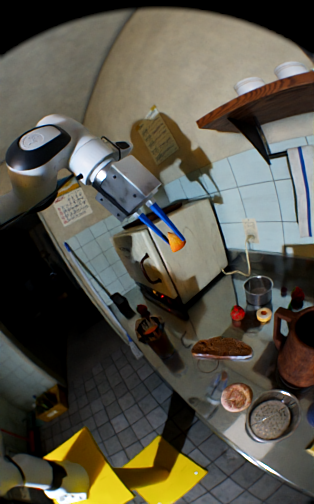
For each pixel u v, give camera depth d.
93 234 1.371
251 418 0.216
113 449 0.729
